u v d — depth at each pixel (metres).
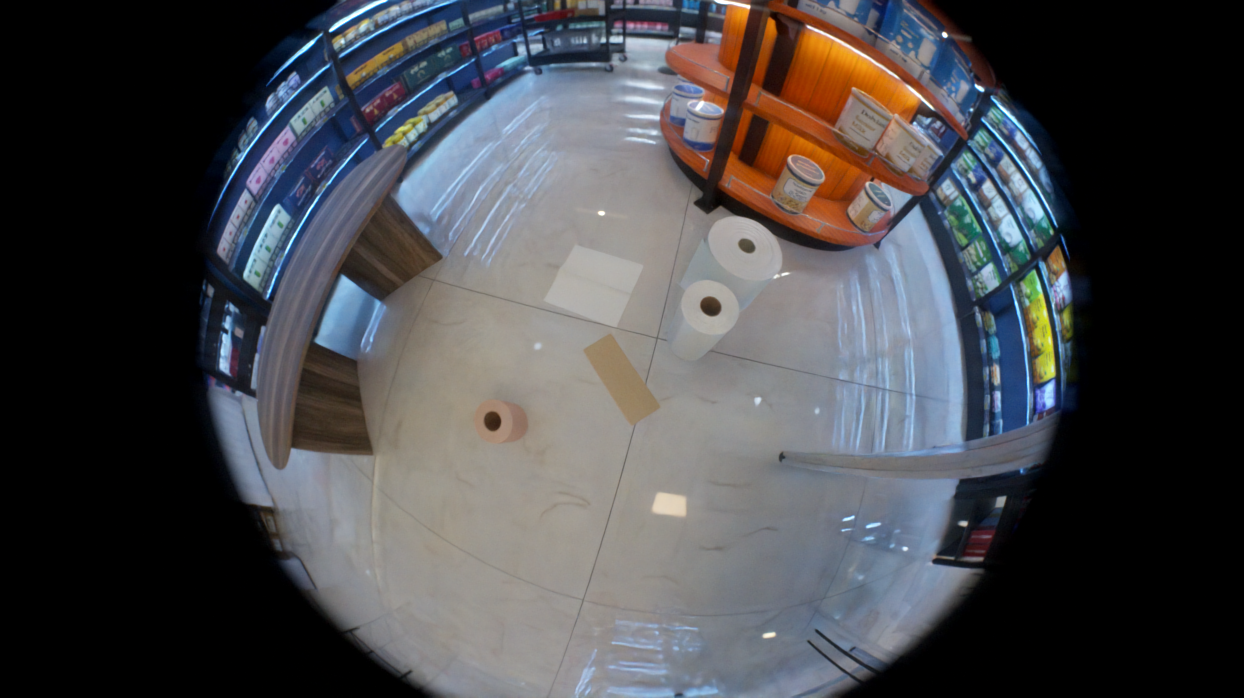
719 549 0.509
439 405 0.635
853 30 0.179
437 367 0.677
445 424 0.615
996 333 0.541
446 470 0.564
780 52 0.423
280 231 0.352
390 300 0.759
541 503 0.555
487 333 0.724
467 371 0.679
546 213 0.895
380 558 0.364
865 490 0.537
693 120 0.753
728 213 0.912
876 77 0.306
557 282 0.789
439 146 1.157
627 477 0.592
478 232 0.867
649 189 0.946
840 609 0.328
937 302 0.816
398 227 0.598
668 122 0.947
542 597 0.431
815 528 0.509
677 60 0.642
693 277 0.718
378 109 0.637
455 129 1.232
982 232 0.644
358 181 0.490
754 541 0.512
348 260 0.528
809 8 0.198
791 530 0.516
